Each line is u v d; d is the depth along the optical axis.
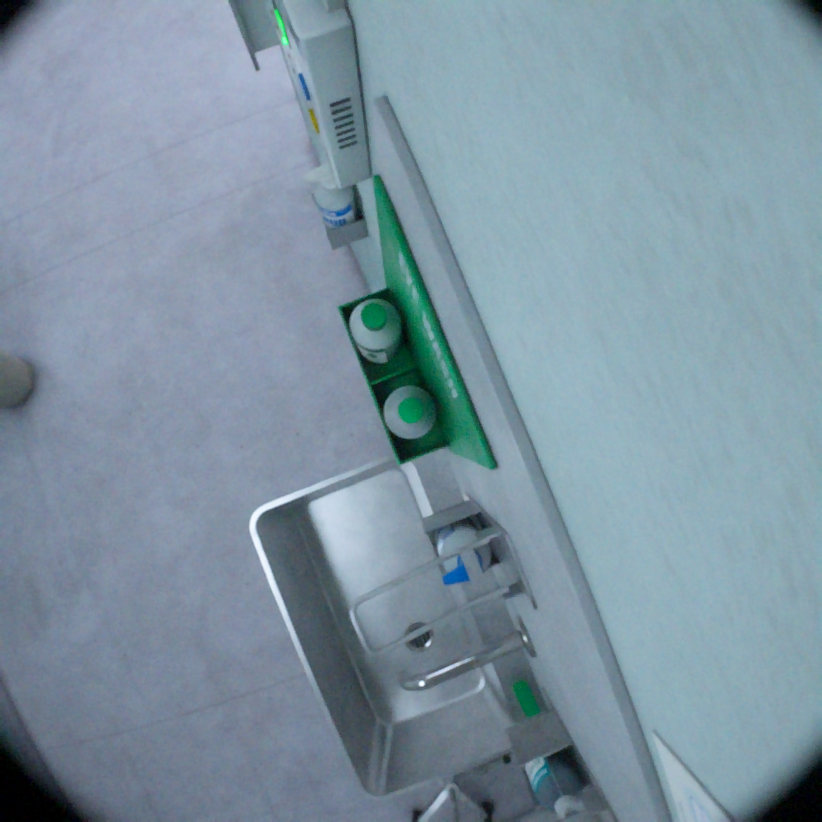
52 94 2.037
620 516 0.220
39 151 2.009
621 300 0.150
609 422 0.194
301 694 1.834
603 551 0.264
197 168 2.017
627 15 0.096
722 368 0.115
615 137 0.120
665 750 0.265
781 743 0.136
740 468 0.121
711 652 0.172
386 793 0.975
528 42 0.140
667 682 0.232
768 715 0.141
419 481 1.047
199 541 1.878
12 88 2.038
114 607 1.842
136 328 1.948
